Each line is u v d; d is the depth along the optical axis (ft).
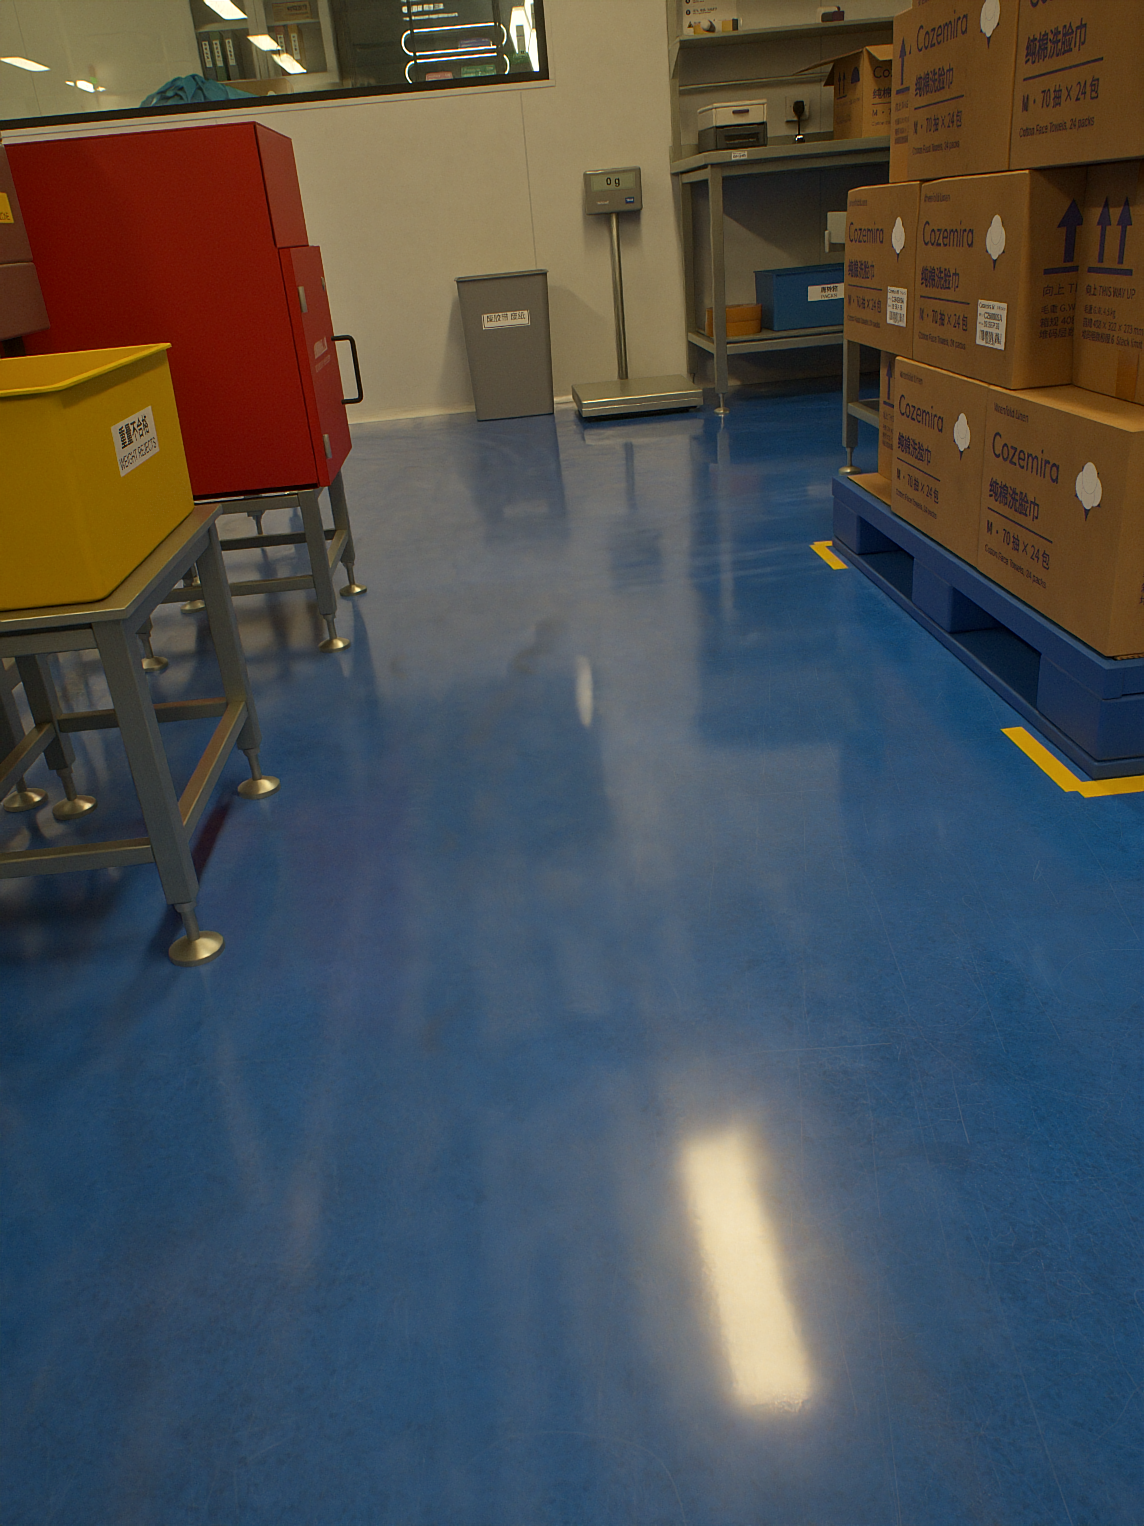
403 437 14.562
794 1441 2.386
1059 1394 2.428
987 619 6.303
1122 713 4.720
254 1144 3.314
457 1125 3.312
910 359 6.587
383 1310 2.764
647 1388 2.521
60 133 14.454
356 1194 3.106
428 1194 3.084
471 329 14.691
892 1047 3.451
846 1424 2.409
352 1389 2.581
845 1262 2.773
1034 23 4.760
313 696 6.539
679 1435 2.419
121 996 4.037
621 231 15.352
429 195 15.021
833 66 14.016
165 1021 3.883
